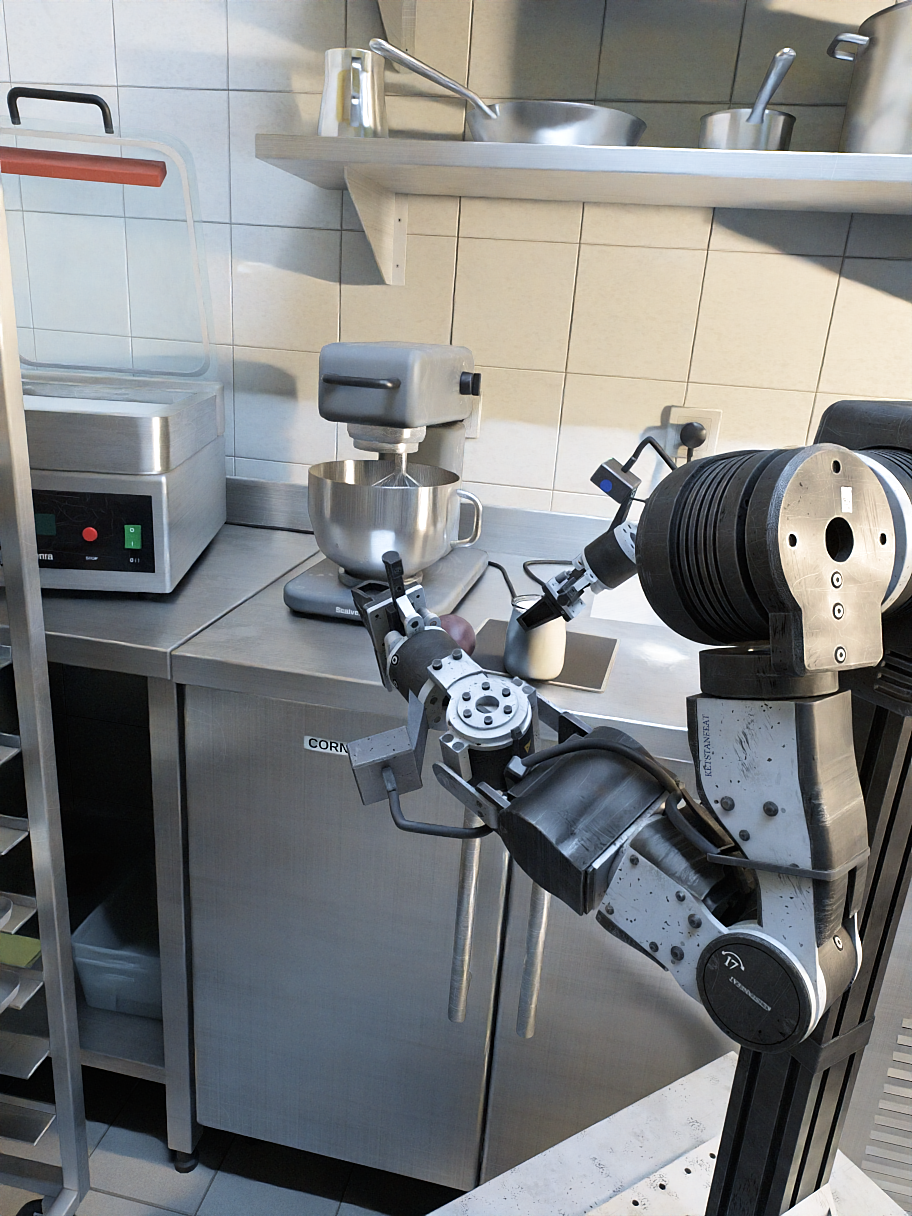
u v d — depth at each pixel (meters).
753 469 0.415
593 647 1.116
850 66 1.243
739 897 0.467
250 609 1.174
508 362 1.463
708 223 1.339
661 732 0.918
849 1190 0.872
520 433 1.494
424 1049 1.142
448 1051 1.135
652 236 1.360
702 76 1.283
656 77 1.295
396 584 0.614
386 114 1.300
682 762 0.945
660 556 0.445
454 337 1.468
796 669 0.402
